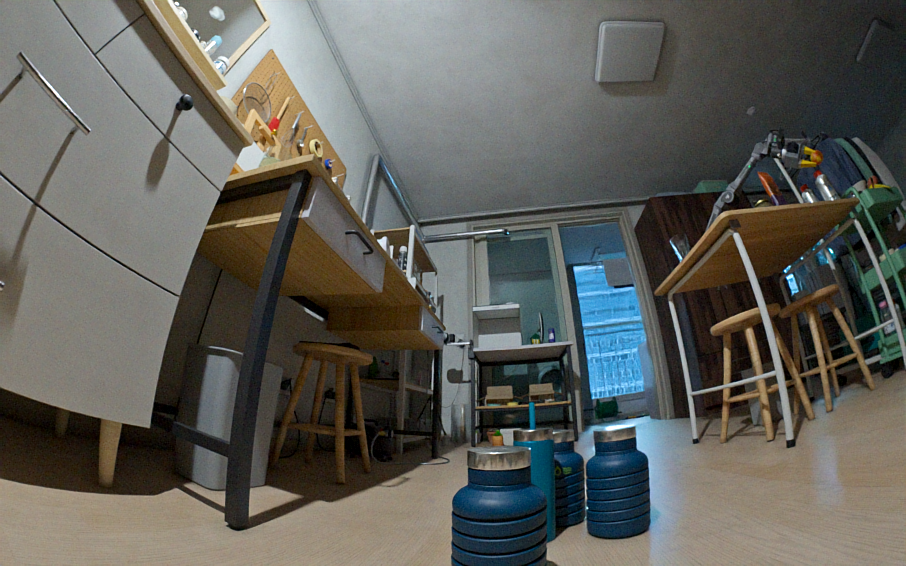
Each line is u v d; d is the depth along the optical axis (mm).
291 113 1457
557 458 508
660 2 1495
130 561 122
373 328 1412
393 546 370
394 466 1139
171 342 740
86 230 296
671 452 892
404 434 1510
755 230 836
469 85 2208
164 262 444
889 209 590
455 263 3468
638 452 417
